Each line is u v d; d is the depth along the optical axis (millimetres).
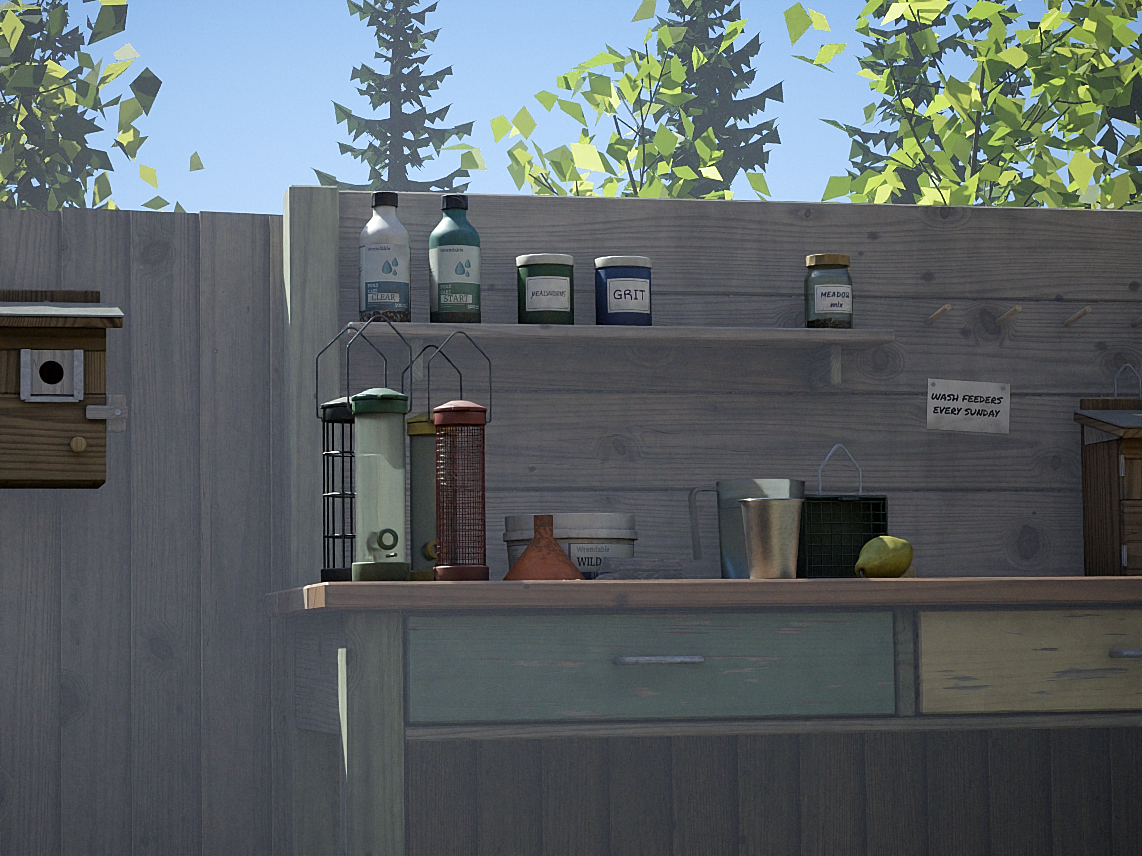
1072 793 4393
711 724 3635
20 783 4043
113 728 4082
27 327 3941
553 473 4169
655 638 3622
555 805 4208
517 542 3988
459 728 3562
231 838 4103
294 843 3994
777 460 4246
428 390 3857
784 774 4299
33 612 4069
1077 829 4391
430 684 3553
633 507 4191
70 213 4117
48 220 4121
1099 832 4406
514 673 3578
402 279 4035
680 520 4206
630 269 4107
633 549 4025
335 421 3924
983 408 4325
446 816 4177
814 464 4259
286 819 4060
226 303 4162
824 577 4007
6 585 4058
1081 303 4376
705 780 4268
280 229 4184
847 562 4058
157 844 4077
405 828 4169
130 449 4113
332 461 3913
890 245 4313
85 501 4092
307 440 4042
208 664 4110
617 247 4217
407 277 4045
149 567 4104
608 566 3902
